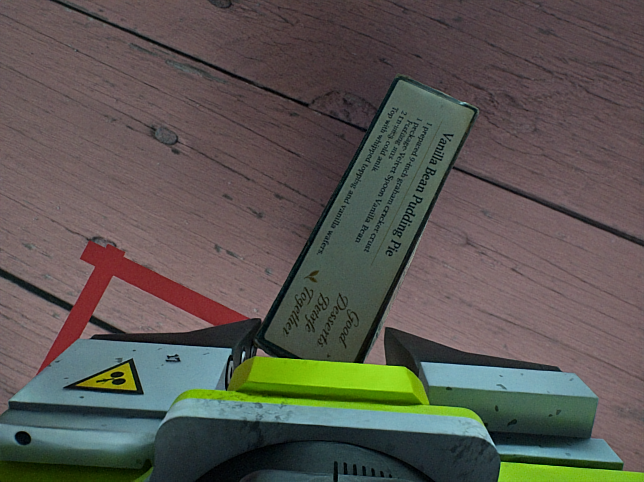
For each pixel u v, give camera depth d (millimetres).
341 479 54
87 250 320
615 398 281
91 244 320
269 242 312
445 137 177
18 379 310
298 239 311
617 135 306
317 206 313
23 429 92
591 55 315
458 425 80
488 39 323
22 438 94
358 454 75
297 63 330
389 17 331
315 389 85
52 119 337
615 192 300
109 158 329
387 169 174
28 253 323
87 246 320
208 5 342
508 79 317
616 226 297
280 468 72
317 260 167
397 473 74
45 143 335
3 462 96
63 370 108
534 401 112
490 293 296
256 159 321
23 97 342
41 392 99
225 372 116
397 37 328
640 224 296
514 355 289
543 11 323
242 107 328
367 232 169
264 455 76
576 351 287
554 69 316
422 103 180
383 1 333
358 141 318
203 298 309
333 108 323
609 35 317
